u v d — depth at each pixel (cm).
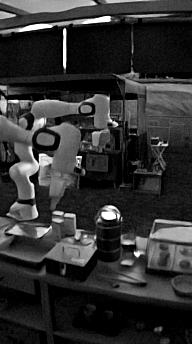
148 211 422.5
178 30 129.6
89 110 151.9
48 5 125.1
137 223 379.6
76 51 148.5
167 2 120.8
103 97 149.9
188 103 962.9
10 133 108.8
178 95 967.2
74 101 517.7
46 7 128.1
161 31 131.9
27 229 168.3
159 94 985.7
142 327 136.6
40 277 123.6
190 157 829.0
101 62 145.3
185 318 144.9
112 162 506.0
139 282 115.8
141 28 134.7
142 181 512.9
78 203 453.9
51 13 138.5
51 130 101.5
